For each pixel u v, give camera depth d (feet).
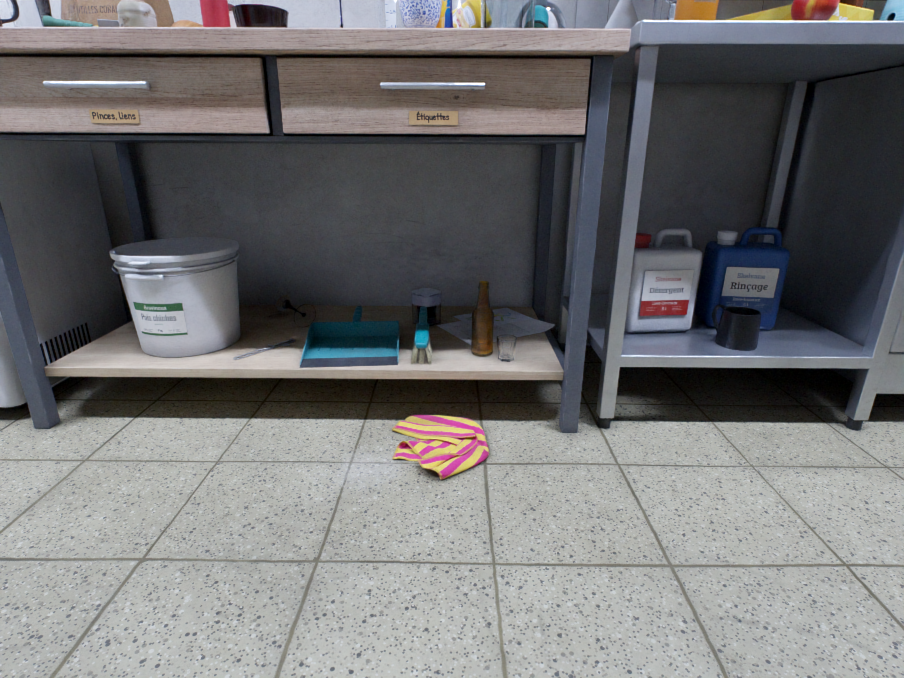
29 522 3.229
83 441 4.124
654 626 2.543
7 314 3.977
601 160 3.570
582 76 3.405
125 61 3.399
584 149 3.584
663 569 2.889
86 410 4.611
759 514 3.330
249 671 2.314
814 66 4.204
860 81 4.469
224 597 2.696
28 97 3.476
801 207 5.218
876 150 4.294
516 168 5.567
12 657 2.373
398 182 5.625
